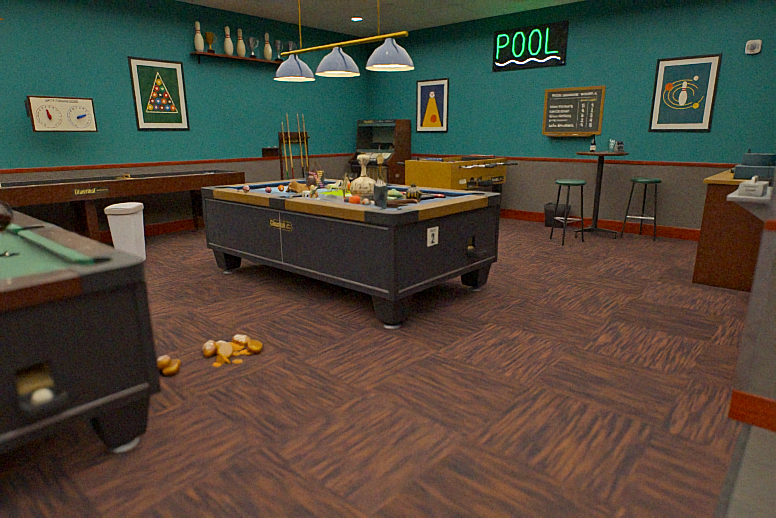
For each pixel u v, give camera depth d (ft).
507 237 20.242
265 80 23.874
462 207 11.528
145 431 6.824
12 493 5.933
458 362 9.264
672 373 8.810
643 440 6.902
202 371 8.954
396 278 10.182
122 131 19.457
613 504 5.719
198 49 20.812
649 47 19.208
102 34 18.386
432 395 8.105
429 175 20.831
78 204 17.860
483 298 12.825
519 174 23.851
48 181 17.527
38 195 15.592
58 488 6.013
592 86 20.829
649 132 19.792
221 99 22.342
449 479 6.142
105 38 18.481
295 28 24.661
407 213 10.014
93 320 5.916
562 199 22.691
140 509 5.672
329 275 11.476
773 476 6.172
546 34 21.653
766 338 6.945
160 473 6.271
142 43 19.471
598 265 15.947
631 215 19.941
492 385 8.418
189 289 13.662
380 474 6.237
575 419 7.413
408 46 26.636
